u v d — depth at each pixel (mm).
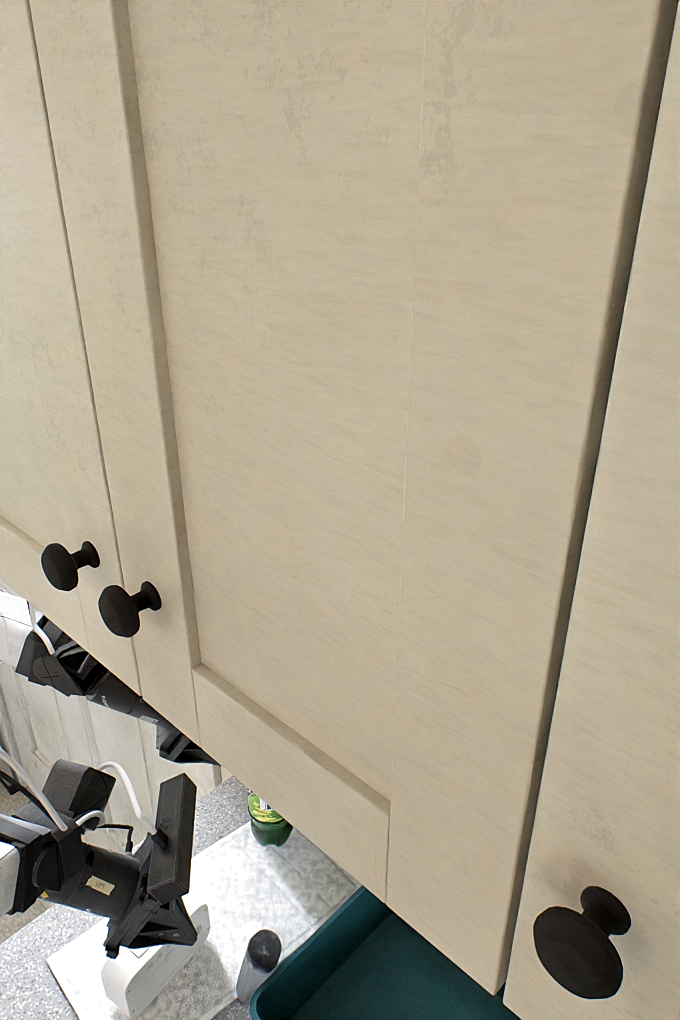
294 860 1059
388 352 285
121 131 339
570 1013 334
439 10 217
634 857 276
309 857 1063
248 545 399
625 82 190
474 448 263
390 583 331
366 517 327
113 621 459
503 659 288
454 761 330
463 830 342
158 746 920
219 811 1136
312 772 420
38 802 660
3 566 678
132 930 756
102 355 421
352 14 246
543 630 269
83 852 697
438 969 927
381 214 266
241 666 451
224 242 329
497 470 259
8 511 642
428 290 253
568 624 274
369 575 339
